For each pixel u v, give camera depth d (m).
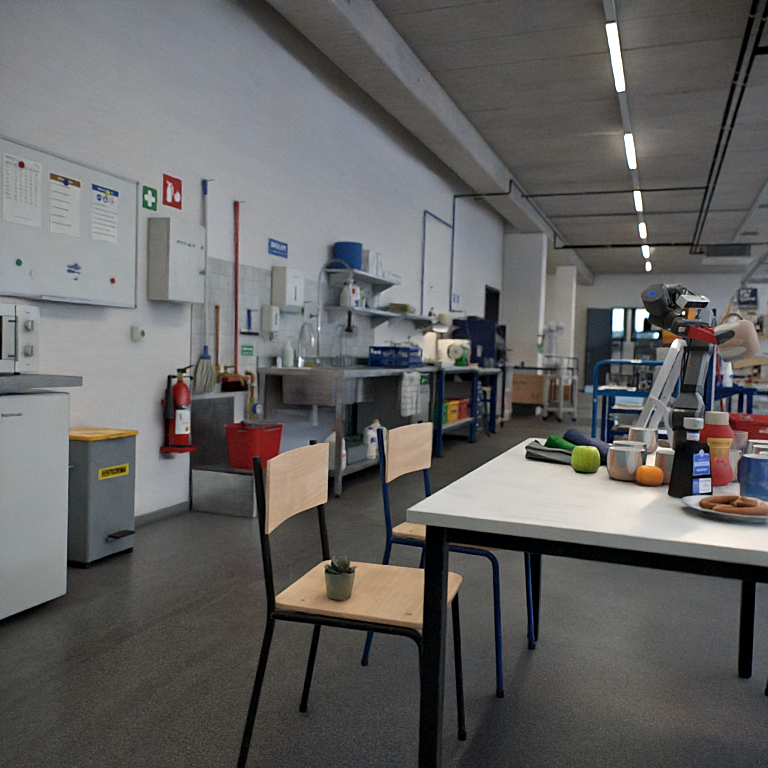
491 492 1.627
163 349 4.326
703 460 1.624
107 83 3.813
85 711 2.080
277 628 2.726
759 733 2.083
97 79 3.747
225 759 1.859
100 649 2.497
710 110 7.294
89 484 3.352
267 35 5.269
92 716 2.053
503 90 6.901
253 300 5.231
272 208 5.438
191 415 4.602
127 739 1.940
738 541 1.260
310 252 6.047
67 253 3.591
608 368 21.648
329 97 6.254
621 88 6.579
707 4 5.149
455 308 10.312
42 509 2.777
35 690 2.196
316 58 5.998
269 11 5.282
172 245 4.125
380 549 3.849
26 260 3.366
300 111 5.780
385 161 7.539
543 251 12.928
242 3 4.953
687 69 6.288
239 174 5.004
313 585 1.828
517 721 2.096
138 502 4.180
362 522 4.438
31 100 3.372
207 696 2.186
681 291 1.895
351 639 2.644
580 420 12.101
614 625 2.871
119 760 1.842
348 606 1.687
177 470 4.504
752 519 1.404
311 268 6.077
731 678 2.433
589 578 3.467
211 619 2.796
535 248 12.897
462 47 5.971
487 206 11.840
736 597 3.268
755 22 5.403
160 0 4.174
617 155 8.997
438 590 1.434
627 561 1.317
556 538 1.321
